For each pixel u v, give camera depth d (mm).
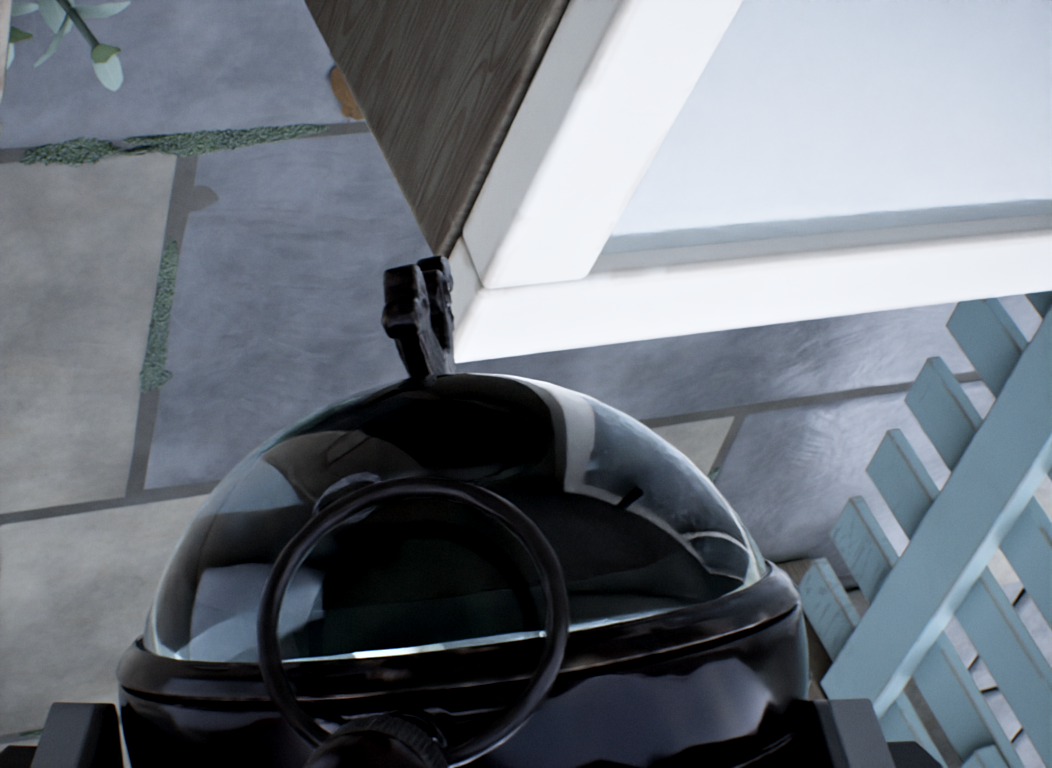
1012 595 2964
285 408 1871
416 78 652
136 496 1885
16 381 1686
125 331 1696
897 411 2337
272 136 1584
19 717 2097
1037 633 3128
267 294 1736
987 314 2039
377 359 1869
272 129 1580
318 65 1547
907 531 2221
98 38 1434
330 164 1641
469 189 624
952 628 2963
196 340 1744
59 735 195
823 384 2222
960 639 3011
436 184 647
